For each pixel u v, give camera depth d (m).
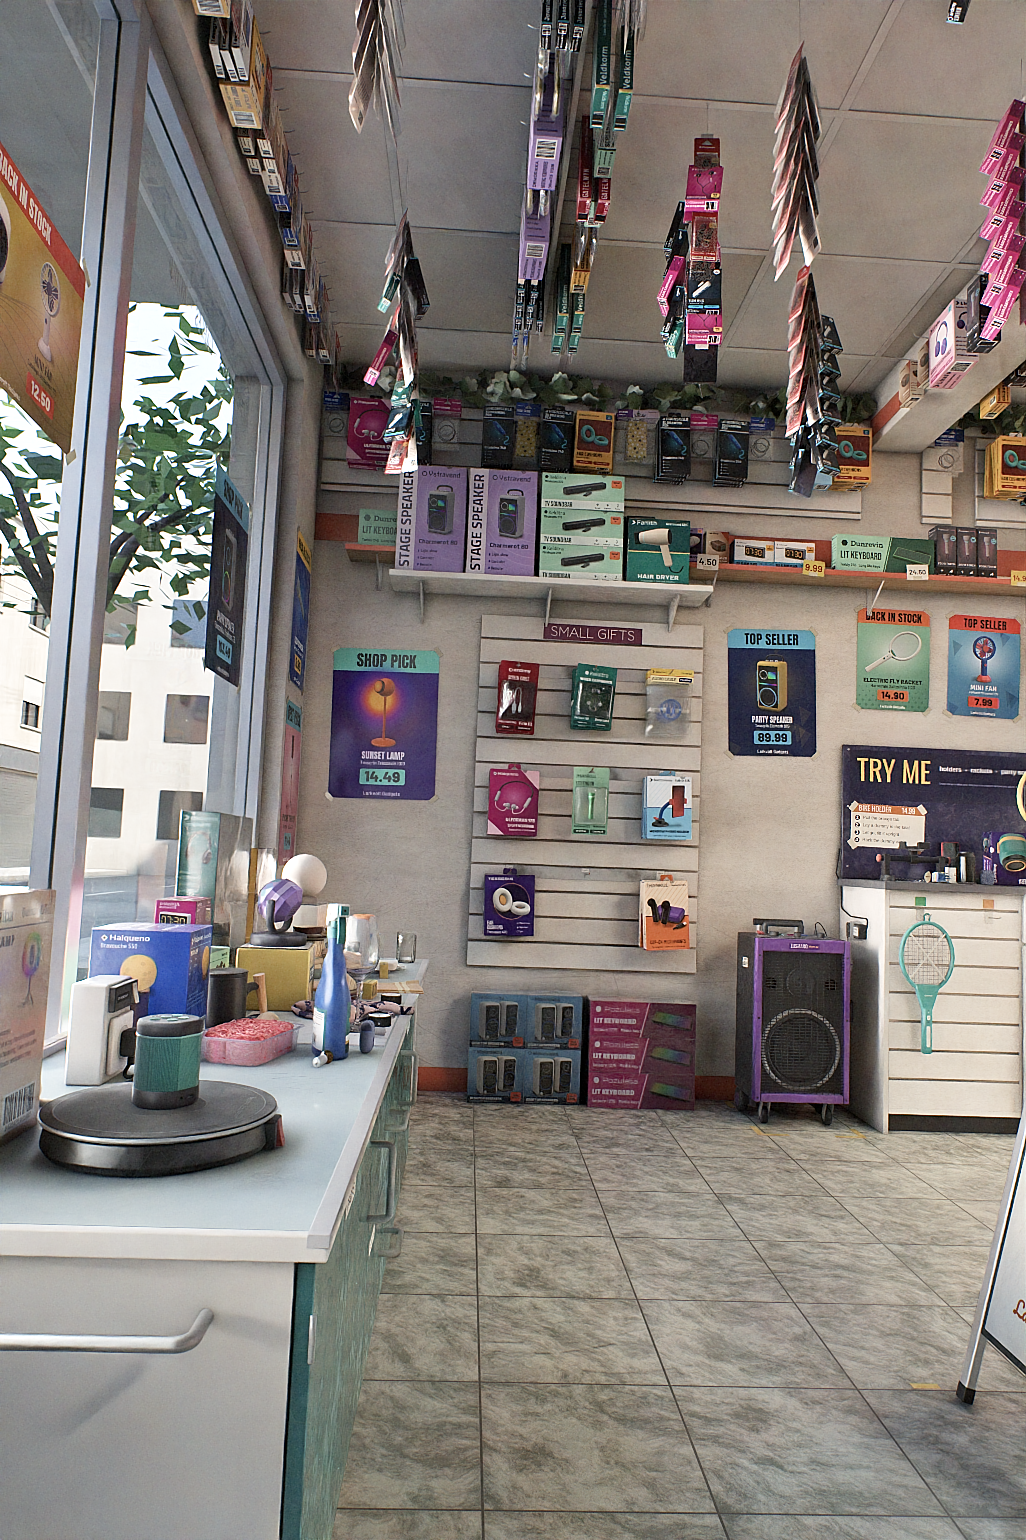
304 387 3.590
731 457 3.889
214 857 2.235
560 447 3.862
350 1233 1.250
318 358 3.607
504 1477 1.447
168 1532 0.909
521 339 3.765
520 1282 2.111
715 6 2.267
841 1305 2.063
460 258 3.268
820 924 3.743
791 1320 1.985
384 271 3.358
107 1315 0.923
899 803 3.939
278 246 3.053
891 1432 1.603
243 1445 0.919
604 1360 1.796
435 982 3.813
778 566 3.866
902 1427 1.619
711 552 3.863
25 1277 0.923
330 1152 1.182
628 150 2.739
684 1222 2.502
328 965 1.730
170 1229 0.928
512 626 3.931
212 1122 1.125
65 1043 1.711
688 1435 1.572
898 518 4.062
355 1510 1.361
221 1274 0.931
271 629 3.487
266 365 3.358
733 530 4.025
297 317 3.402
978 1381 1.776
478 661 3.931
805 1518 1.383
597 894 3.866
